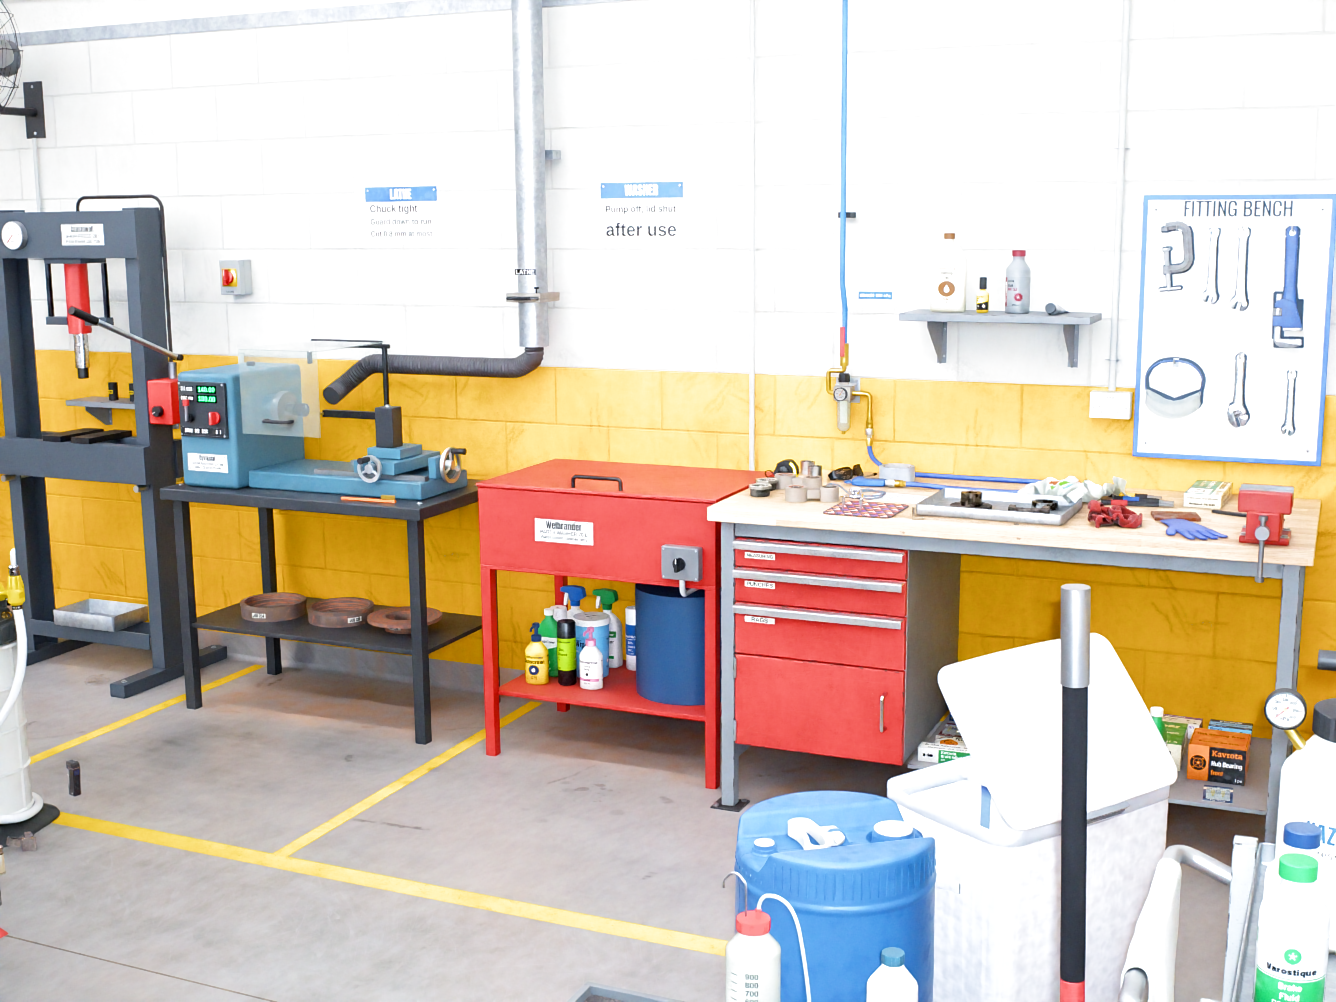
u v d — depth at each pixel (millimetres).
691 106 5047
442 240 5502
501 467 5560
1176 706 4742
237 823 4510
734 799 4600
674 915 3900
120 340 6170
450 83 5385
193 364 6042
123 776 4894
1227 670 4663
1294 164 4355
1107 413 4635
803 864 2599
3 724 4370
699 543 4634
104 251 5644
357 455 5802
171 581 5883
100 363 6232
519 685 5092
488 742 5057
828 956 2612
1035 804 2892
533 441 5490
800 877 2604
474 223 5439
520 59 5087
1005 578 4891
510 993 3512
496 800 4678
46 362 6348
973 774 3219
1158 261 4530
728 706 4552
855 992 2620
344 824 4500
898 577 4276
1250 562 3900
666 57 5053
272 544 5900
